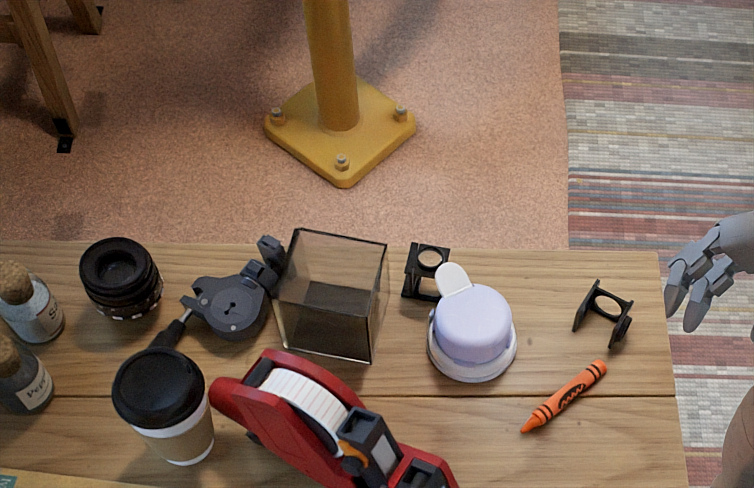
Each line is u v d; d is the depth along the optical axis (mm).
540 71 2040
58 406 782
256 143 1878
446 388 827
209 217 1791
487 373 824
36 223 1746
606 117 1998
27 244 844
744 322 1812
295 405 668
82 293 829
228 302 808
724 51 2119
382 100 1916
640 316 880
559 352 854
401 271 873
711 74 2084
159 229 1768
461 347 792
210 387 743
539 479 799
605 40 2094
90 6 1899
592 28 2106
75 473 759
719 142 2002
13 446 763
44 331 791
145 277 782
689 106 2036
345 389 679
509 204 1879
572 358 853
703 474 1665
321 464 712
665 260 1855
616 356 859
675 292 950
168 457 744
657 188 1930
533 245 1843
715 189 1945
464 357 806
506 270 886
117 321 821
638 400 842
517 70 2035
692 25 2143
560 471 804
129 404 674
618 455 816
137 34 1966
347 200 1842
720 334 1794
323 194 1842
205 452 767
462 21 2080
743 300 1833
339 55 1697
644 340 869
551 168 1929
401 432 804
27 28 1647
